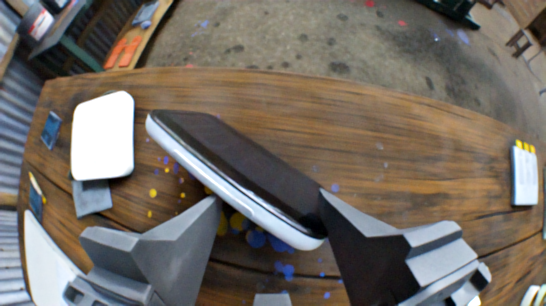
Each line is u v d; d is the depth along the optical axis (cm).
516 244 12.3
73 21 50.2
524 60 120.8
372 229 7.0
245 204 9.9
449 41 126.4
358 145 19.2
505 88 110.1
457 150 18.1
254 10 140.2
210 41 133.0
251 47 128.4
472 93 110.4
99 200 18.7
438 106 19.9
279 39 129.1
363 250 6.6
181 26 141.6
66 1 53.8
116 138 18.4
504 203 14.9
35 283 12.4
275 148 19.7
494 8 158.0
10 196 43.0
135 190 19.2
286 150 19.6
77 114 18.4
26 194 19.7
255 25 134.7
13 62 40.8
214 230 10.3
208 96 21.8
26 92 57.5
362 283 6.4
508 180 15.8
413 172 18.0
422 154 18.4
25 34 36.8
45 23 45.7
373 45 124.8
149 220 18.2
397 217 16.9
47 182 20.1
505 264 11.7
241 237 17.4
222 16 140.7
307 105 20.8
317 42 126.9
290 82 21.7
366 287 6.0
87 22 94.9
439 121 19.3
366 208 17.5
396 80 115.8
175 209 18.5
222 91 21.9
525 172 14.3
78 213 18.2
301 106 20.8
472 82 113.3
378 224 7.2
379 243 5.7
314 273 16.0
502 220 14.3
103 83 24.3
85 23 93.9
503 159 16.8
